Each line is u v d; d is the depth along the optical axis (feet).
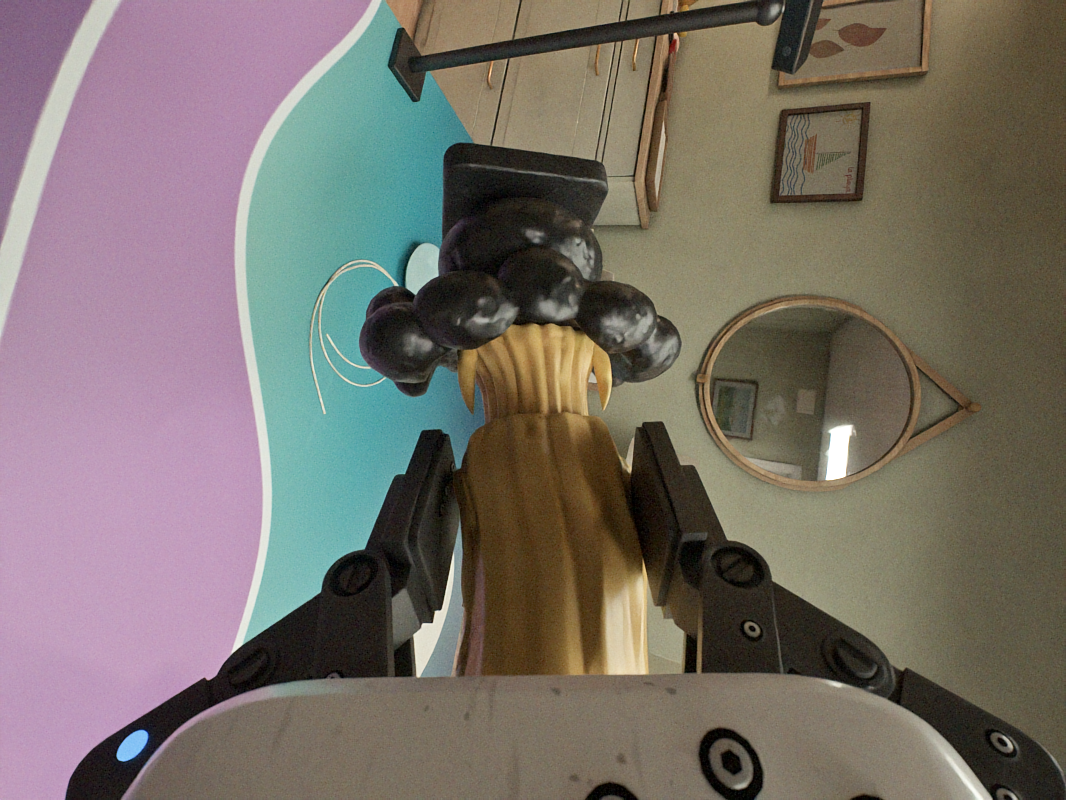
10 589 0.949
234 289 1.341
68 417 1.009
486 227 0.402
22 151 0.882
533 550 0.341
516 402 0.397
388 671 0.225
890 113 4.117
